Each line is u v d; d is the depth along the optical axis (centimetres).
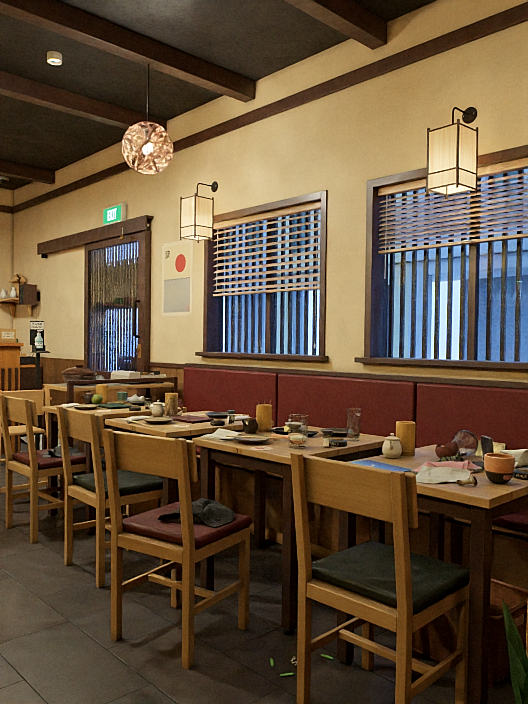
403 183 330.5
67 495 300.9
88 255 576.8
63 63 388.3
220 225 445.0
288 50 367.5
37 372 571.7
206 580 267.7
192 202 424.8
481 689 174.8
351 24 313.5
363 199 346.3
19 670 206.1
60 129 511.3
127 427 310.4
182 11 325.2
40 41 359.7
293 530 232.4
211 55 375.3
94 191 577.4
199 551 212.2
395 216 337.9
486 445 214.4
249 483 355.7
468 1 298.6
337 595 175.1
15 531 355.1
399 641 160.4
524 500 193.8
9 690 194.2
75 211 606.3
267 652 220.6
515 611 204.7
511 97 283.3
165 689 196.2
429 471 200.5
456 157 276.9
